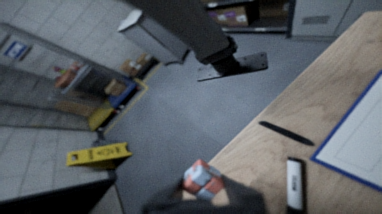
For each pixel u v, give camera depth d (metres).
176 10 0.112
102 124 2.493
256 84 1.215
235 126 1.142
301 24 1.022
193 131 1.347
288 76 1.097
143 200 1.292
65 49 1.832
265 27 1.292
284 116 0.242
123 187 1.505
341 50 0.241
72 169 1.440
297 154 0.209
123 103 2.428
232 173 0.245
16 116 1.728
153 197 0.116
